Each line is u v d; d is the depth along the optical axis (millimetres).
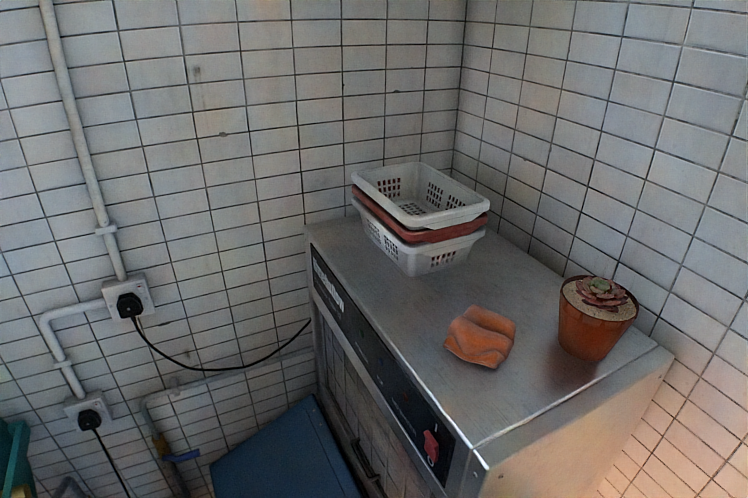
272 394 1161
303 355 1143
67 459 950
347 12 778
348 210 991
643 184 614
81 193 712
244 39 721
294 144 857
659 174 587
